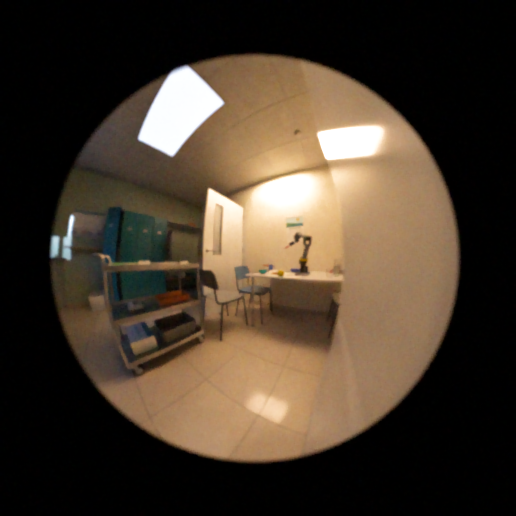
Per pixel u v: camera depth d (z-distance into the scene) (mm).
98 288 1060
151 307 690
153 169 1365
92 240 980
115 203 1283
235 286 2173
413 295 61
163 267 698
